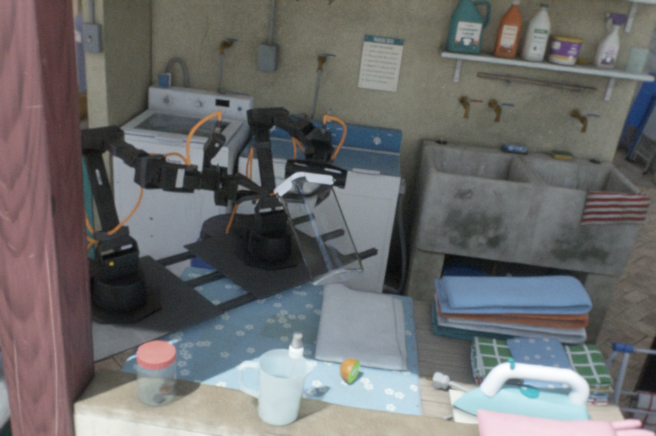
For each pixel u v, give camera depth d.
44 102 0.922
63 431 1.182
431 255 3.159
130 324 1.508
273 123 1.738
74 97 1.015
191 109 3.344
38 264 1.034
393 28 3.249
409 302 1.790
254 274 1.795
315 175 1.341
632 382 3.024
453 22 3.064
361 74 3.356
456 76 3.308
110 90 2.945
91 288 1.598
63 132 0.993
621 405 2.853
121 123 3.139
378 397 1.394
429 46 3.269
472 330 1.662
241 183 1.293
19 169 0.966
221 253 1.893
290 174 1.499
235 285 1.779
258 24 3.310
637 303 3.785
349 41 3.300
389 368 1.480
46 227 1.004
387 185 3.024
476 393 1.343
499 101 3.347
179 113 3.297
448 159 3.361
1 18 0.873
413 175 3.566
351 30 3.275
